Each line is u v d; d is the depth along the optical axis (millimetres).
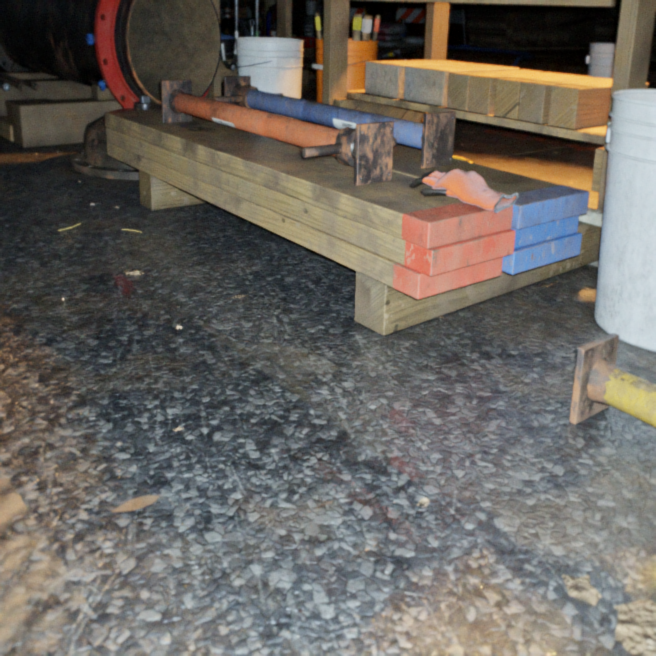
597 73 3850
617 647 740
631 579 831
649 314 1387
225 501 936
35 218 2102
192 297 1580
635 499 969
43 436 1061
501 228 1398
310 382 1241
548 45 12515
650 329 1393
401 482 986
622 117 1375
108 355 1309
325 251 1517
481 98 2293
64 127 3144
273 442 1066
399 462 1029
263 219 1696
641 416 1078
